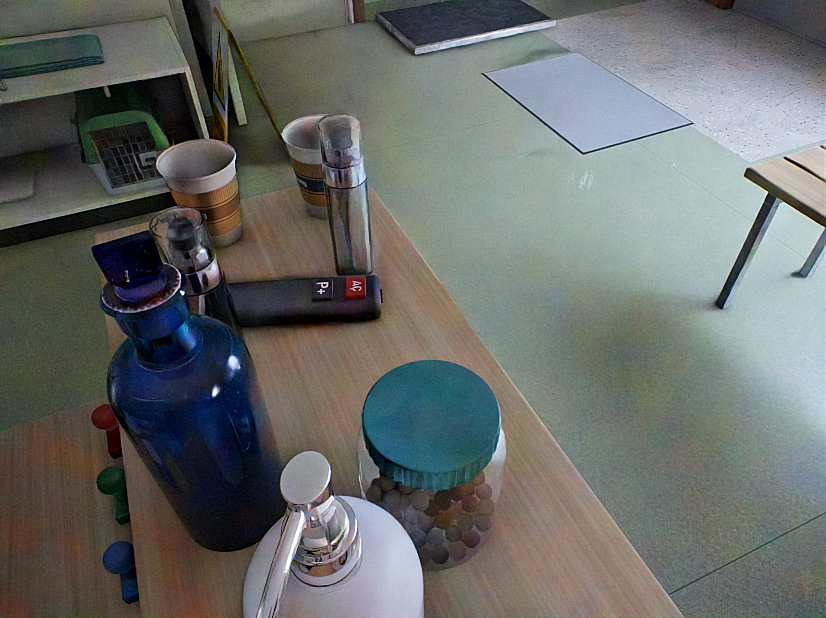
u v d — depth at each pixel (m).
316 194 0.633
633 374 1.757
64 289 2.051
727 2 3.718
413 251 0.621
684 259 2.114
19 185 2.279
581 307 1.955
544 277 2.060
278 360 0.520
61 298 2.020
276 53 3.418
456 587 0.385
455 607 0.376
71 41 2.150
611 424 1.637
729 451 1.575
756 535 1.419
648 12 3.757
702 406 1.675
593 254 2.141
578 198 2.384
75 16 2.279
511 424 0.470
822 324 1.887
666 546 1.402
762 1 3.588
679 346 1.831
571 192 2.414
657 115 2.835
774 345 1.829
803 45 3.353
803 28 3.421
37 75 2.009
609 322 1.906
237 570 0.394
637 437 1.607
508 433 0.464
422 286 0.584
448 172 2.533
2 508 0.690
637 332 1.874
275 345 0.532
